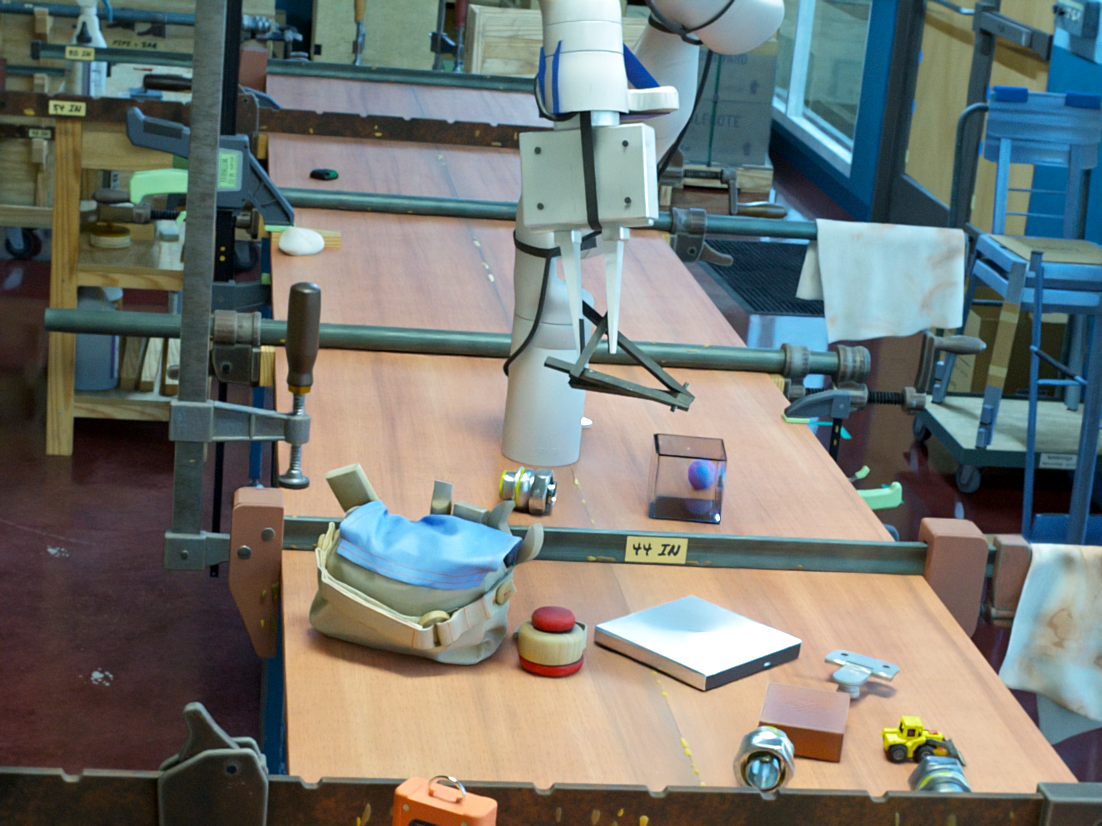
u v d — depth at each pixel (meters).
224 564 5.142
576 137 1.955
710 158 10.021
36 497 5.447
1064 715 2.499
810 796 1.744
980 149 8.423
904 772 1.913
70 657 4.567
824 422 6.701
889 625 2.239
